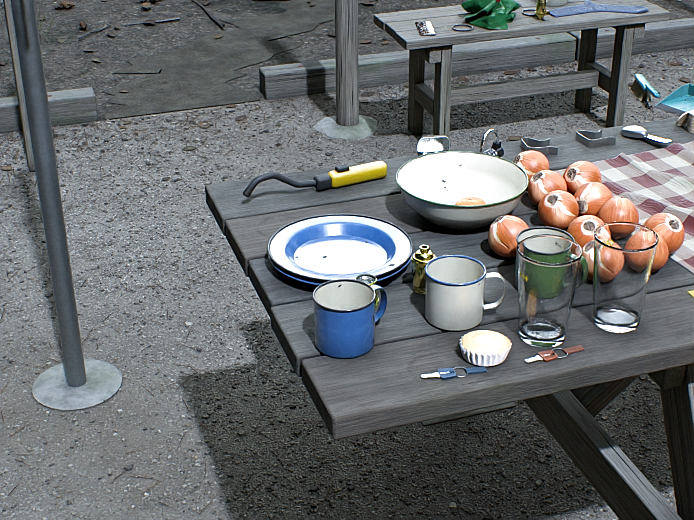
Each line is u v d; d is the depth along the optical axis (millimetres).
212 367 2943
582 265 1722
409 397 1539
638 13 4073
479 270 1701
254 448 2652
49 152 2560
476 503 2476
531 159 2069
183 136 4279
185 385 2869
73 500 2497
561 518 2438
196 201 3794
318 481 2549
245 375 2911
